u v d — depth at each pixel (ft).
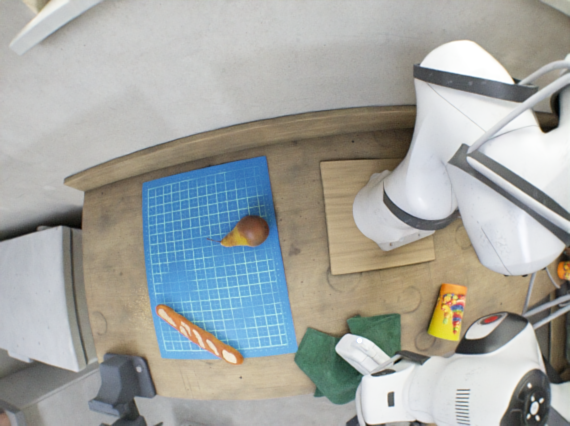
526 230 0.377
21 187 1.353
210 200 1.706
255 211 1.677
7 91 0.535
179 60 0.874
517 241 0.398
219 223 1.667
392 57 1.050
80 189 1.704
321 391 1.285
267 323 1.507
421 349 1.420
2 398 1.279
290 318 1.511
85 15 0.464
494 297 1.462
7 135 0.762
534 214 0.351
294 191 1.711
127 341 1.483
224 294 1.557
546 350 3.525
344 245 1.575
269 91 1.260
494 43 0.826
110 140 1.296
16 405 1.285
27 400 1.474
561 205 0.306
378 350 0.890
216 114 1.378
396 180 0.984
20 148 0.923
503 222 0.426
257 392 1.397
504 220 0.423
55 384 2.127
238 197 1.703
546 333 3.653
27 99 0.648
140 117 1.186
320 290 1.557
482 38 0.812
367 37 0.907
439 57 0.517
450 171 0.604
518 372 0.323
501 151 0.414
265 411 3.784
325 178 1.680
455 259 1.557
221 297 1.553
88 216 1.727
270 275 1.579
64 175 1.488
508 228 0.416
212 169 1.758
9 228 2.236
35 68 0.536
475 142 0.454
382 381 0.674
